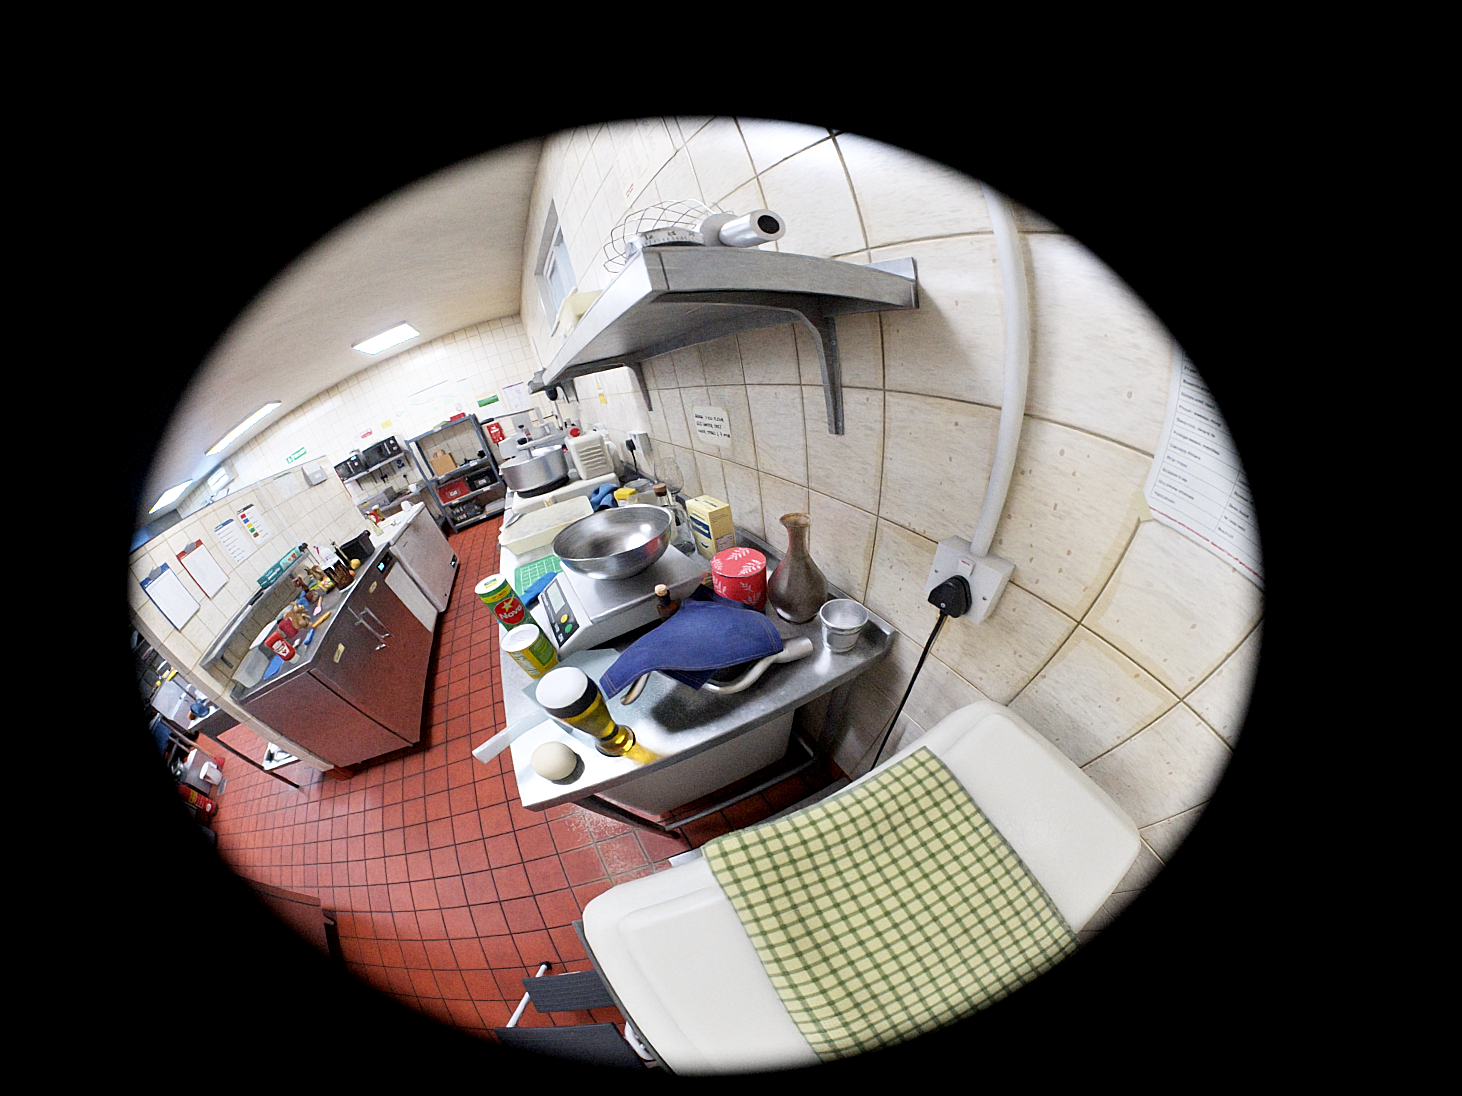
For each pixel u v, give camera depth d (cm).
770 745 97.2
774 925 15.1
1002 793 19.8
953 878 15.0
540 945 65.7
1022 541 27.3
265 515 124.0
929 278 18.1
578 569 61.9
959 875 14.9
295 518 156.0
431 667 198.1
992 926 10.2
